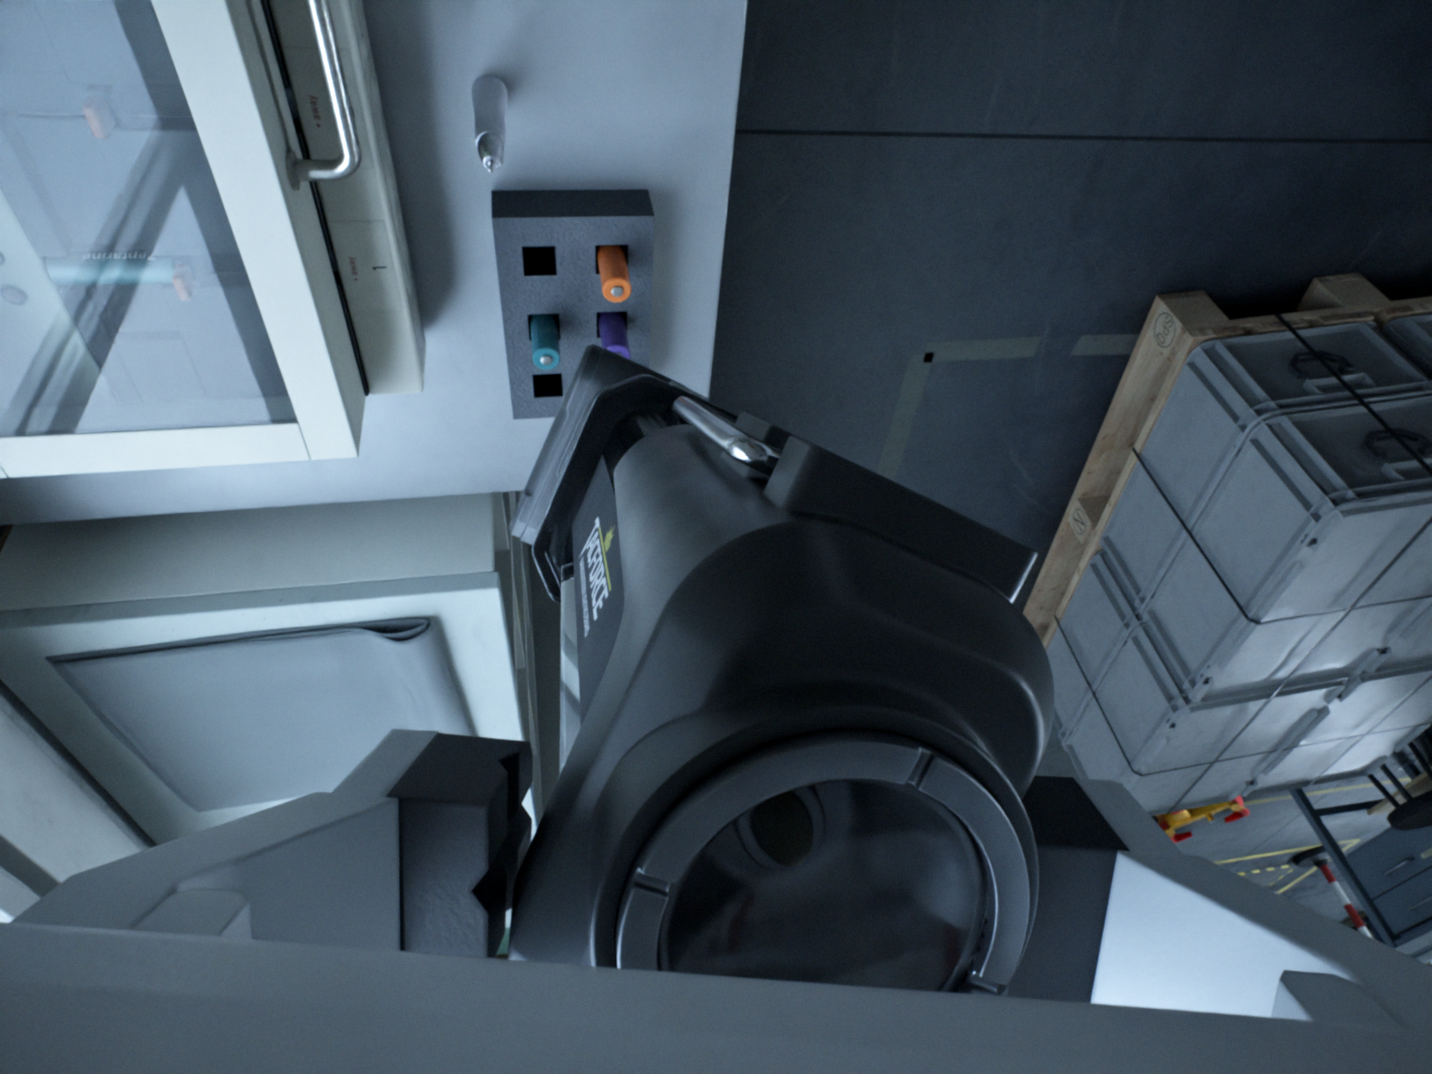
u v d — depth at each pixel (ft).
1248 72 4.708
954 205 4.992
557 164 1.829
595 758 0.257
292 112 1.523
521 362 2.044
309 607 2.358
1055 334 5.848
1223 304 5.915
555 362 1.920
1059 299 5.633
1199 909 0.237
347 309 1.768
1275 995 0.201
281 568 2.417
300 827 0.239
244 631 2.382
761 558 0.243
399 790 0.266
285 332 1.565
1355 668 6.099
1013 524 7.315
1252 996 0.225
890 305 5.434
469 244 1.925
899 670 0.241
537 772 4.854
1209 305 5.665
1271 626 5.406
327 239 1.650
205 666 2.419
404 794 0.264
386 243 1.675
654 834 0.219
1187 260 5.582
